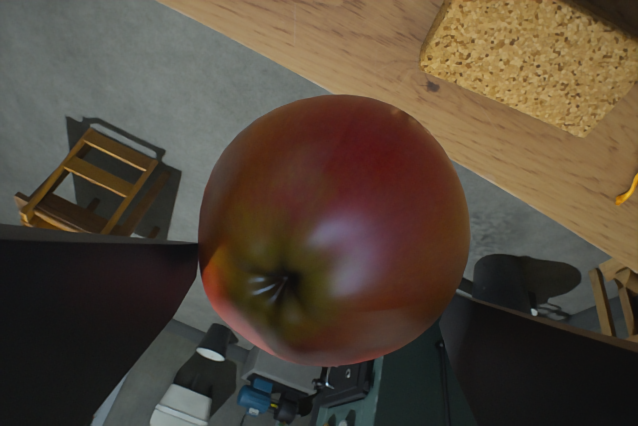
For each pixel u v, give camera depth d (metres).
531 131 0.246
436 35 0.190
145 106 1.500
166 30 1.221
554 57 0.181
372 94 0.256
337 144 0.069
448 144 0.271
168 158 1.705
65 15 1.253
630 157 0.239
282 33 0.239
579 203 0.279
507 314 0.072
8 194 2.378
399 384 1.467
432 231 0.070
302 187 0.065
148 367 3.008
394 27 0.219
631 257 0.306
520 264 1.641
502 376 0.070
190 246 0.089
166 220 2.105
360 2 0.213
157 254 0.072
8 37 1.379
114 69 1.393
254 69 1.260
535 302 1.762
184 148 1.631
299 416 3.037
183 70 1.328
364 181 0.065
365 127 0.072
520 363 0.066
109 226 1.433
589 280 1.635
